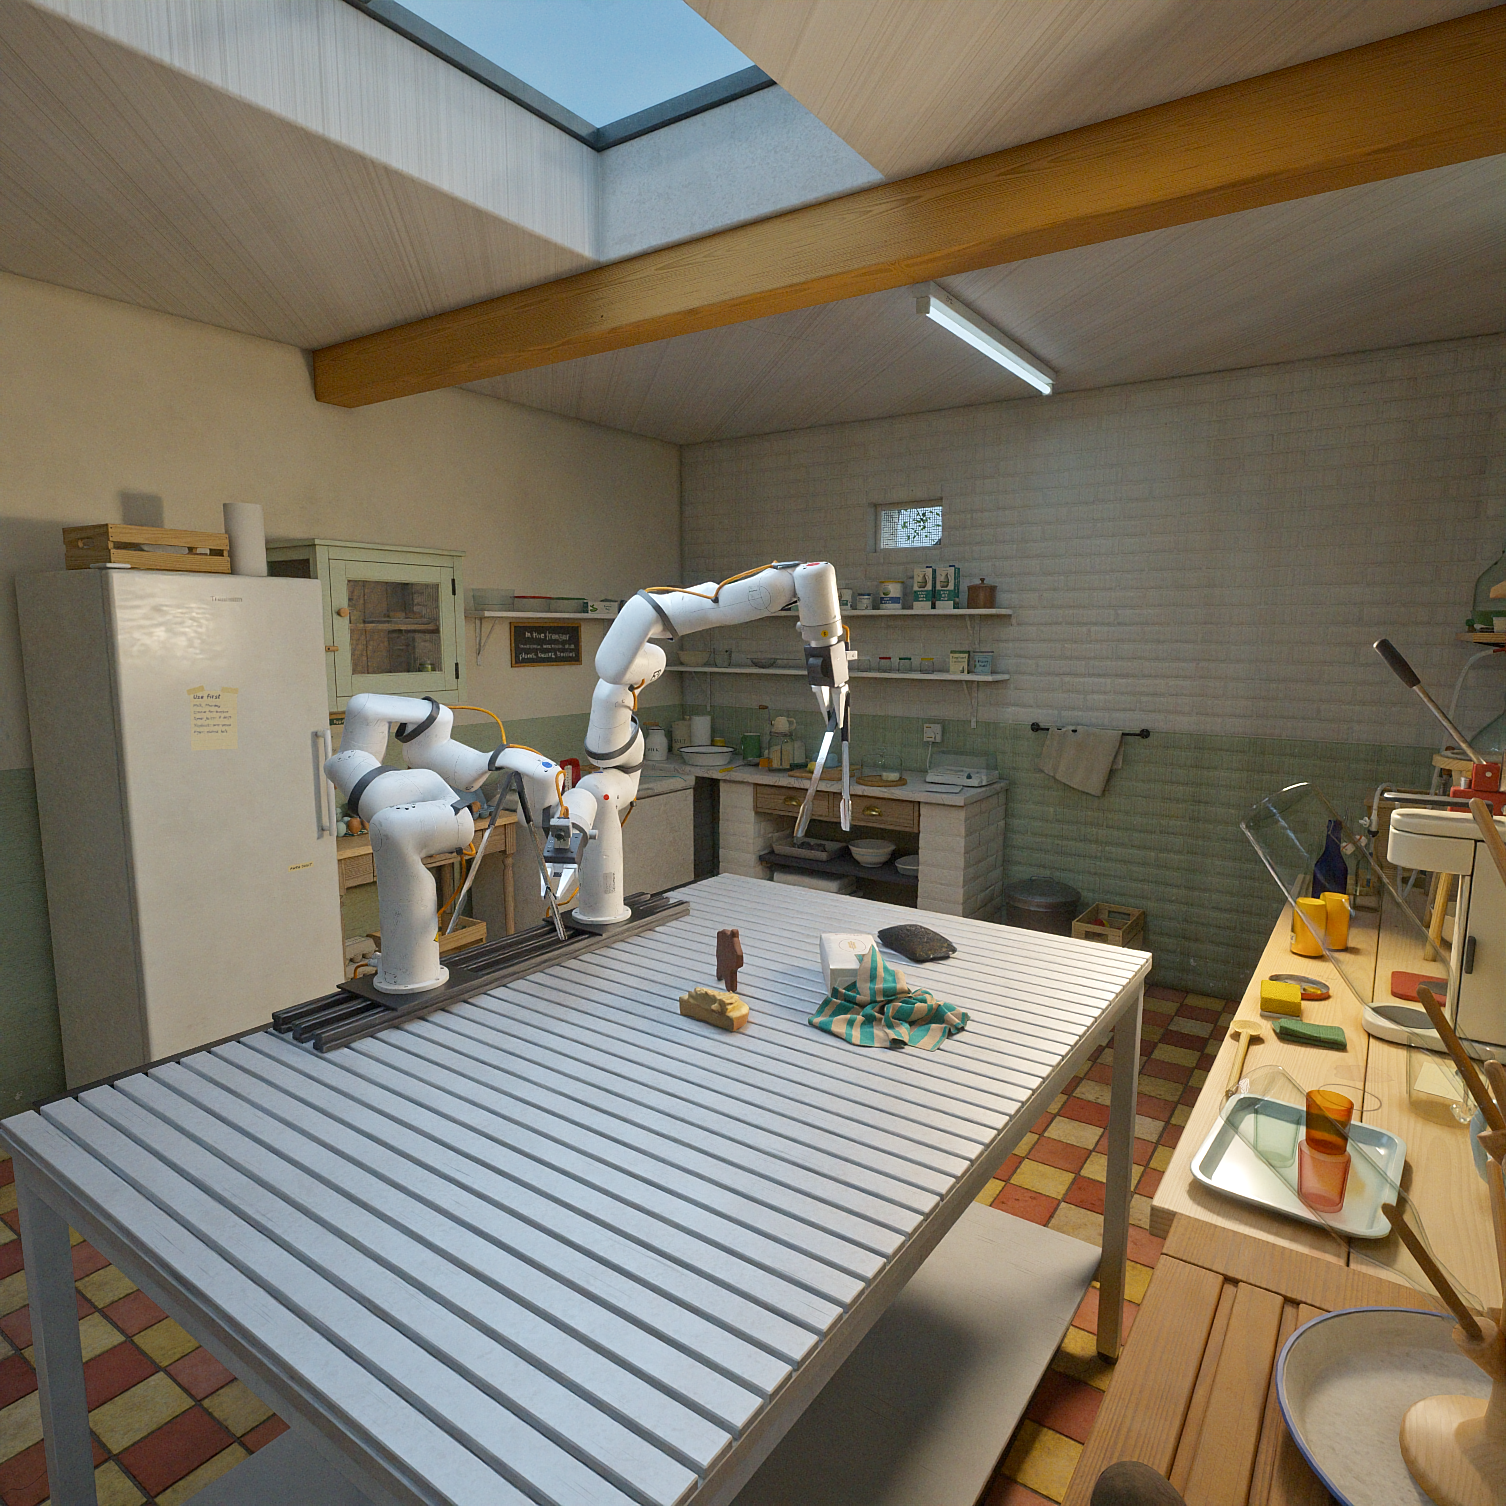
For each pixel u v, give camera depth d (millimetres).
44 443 2896
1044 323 3219
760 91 2354
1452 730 1783
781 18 1619
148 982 2635
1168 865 4124
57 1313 1289
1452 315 3126
